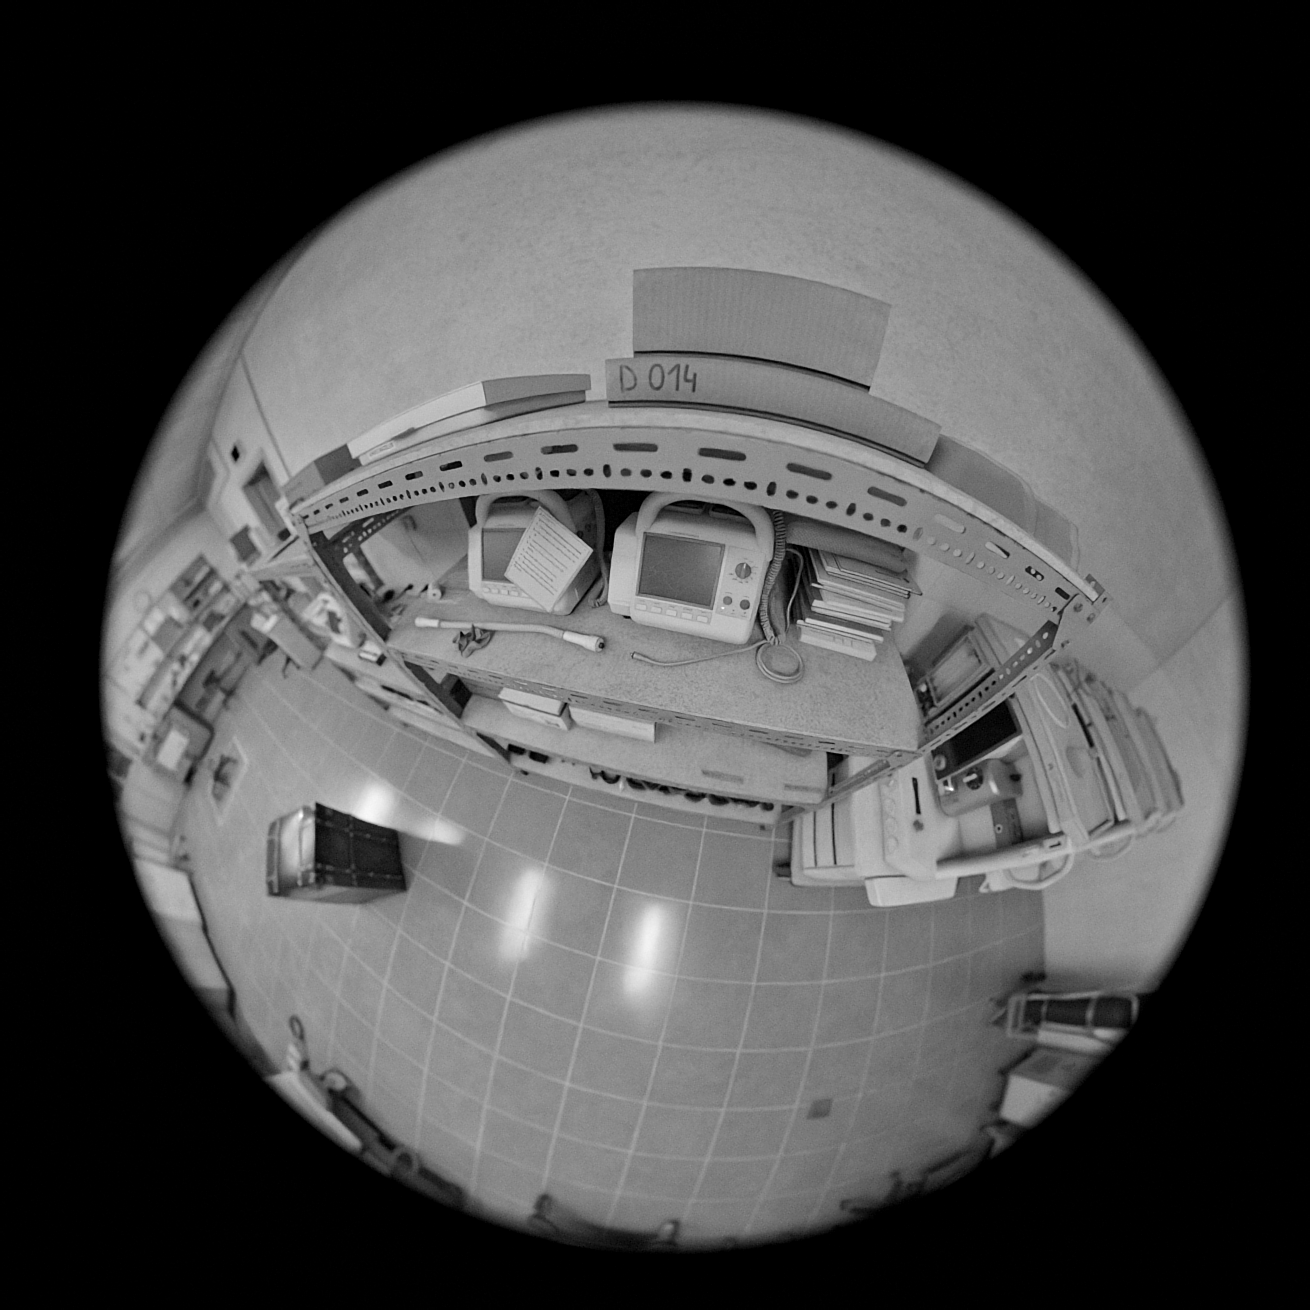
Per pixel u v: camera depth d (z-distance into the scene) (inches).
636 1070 25.45
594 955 40.34
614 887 49.08
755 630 26.48
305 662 69.96
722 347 6.86
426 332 13.47
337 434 21.46
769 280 4.32
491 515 21.77
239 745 44.85
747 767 38.15
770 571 21.10
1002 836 17.51
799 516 19.52
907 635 39.58
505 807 56.66
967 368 10.61
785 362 6.82
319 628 42.31
